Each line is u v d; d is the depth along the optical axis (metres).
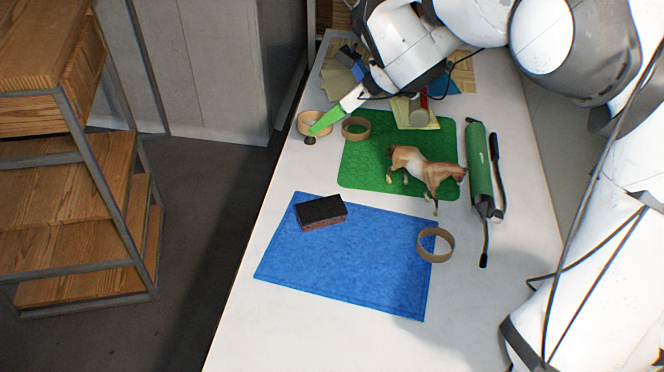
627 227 0.406
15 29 1.180
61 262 1.548
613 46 0.347
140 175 1.857
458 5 0.540
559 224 1.054
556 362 0.449
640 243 0.403
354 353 0.831
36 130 1.165
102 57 1.417
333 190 1.126
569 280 0.464
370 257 0.979
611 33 0.344
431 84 1.478
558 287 0.472
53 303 1.670
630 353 0.442
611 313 0.433
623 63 0.353
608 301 0.433
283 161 1.197
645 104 0.358
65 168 1.556
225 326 0.862
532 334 0.467
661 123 0.359
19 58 1.080
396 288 0.926
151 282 1.667
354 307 0.898
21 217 1.397
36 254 1.569
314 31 2.752
